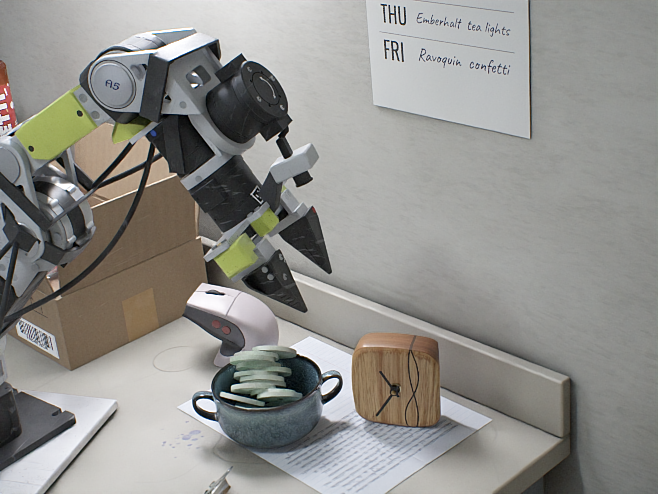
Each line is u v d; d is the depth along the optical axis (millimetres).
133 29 1523
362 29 1206
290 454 1196
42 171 1096
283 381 1236
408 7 1144
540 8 1030
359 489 1131
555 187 1092
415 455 1175
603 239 1072
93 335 1409
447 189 1199
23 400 1302
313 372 1242
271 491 1142
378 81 1214
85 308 1391
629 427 1132
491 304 1212
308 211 1044
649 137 995
